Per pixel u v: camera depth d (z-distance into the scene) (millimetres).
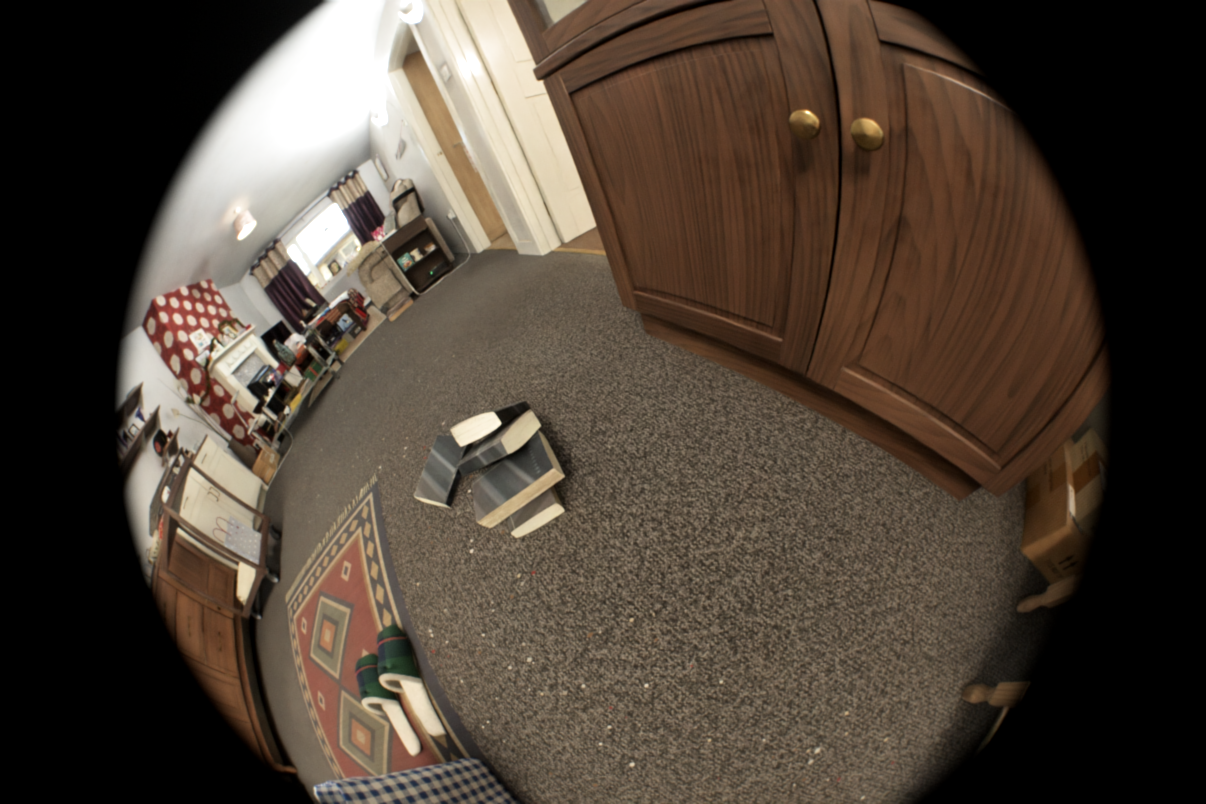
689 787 148
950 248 111
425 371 1013
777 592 319
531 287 1160
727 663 278
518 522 468
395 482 677
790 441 453
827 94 99
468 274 1735
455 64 494
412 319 1587
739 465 459
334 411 1238
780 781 110
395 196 1553
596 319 842
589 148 345
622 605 374
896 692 129
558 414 648
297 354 1334
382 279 1733
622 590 389
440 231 2547
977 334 126
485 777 163
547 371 755
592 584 406
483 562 471
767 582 333
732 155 228
